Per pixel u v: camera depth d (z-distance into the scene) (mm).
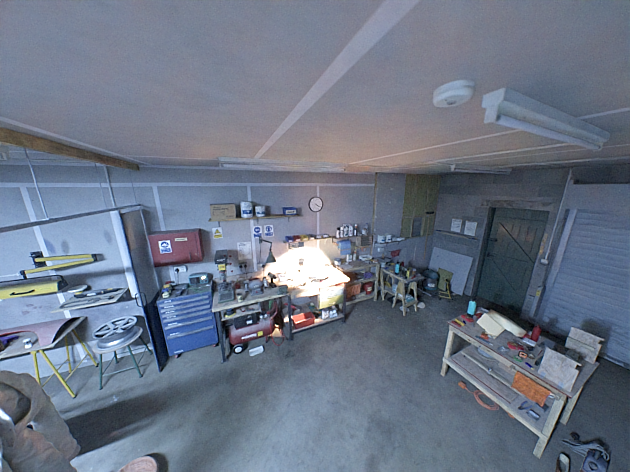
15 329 2076
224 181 2859
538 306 3227
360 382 2429
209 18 356
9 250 2118
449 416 2048
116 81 559
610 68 496
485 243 4055
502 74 534
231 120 900
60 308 2166
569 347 1877
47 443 875
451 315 3697
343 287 3308
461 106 751
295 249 3569
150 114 814
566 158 2039
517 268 3684
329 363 2700
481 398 2219
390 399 2226
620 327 2564
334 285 3219
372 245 4249
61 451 978
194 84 584
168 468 1663
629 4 318
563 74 529
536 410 1822
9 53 429
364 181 3872
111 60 466
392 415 2066
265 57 467
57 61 463
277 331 3314
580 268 2850
